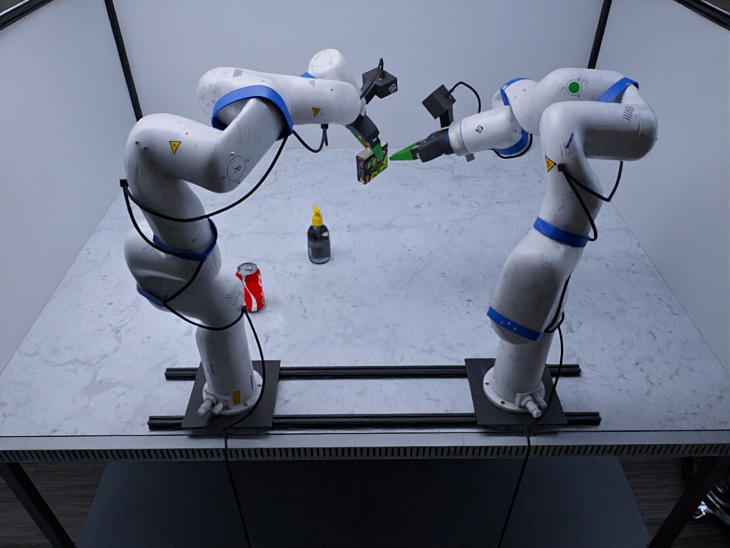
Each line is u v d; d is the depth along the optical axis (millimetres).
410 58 1929
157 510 1638
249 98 788
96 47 1736
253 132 783
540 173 1973
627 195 1709
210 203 1829
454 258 1588
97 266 1569
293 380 1242
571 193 833
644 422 1149
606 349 1309
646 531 1581
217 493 1679
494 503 1649
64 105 1544
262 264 1572
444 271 1542
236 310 1003
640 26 1621
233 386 1108
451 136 1162
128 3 1814
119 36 1859
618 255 1595
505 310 930
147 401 1199
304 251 1619
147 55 1917
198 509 1640
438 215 1764
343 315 1406
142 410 1180
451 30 1872
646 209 1596
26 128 1366
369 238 1668
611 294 1462
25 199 1360
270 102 798
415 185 1912
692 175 1375
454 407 1181
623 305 1429
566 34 1883
